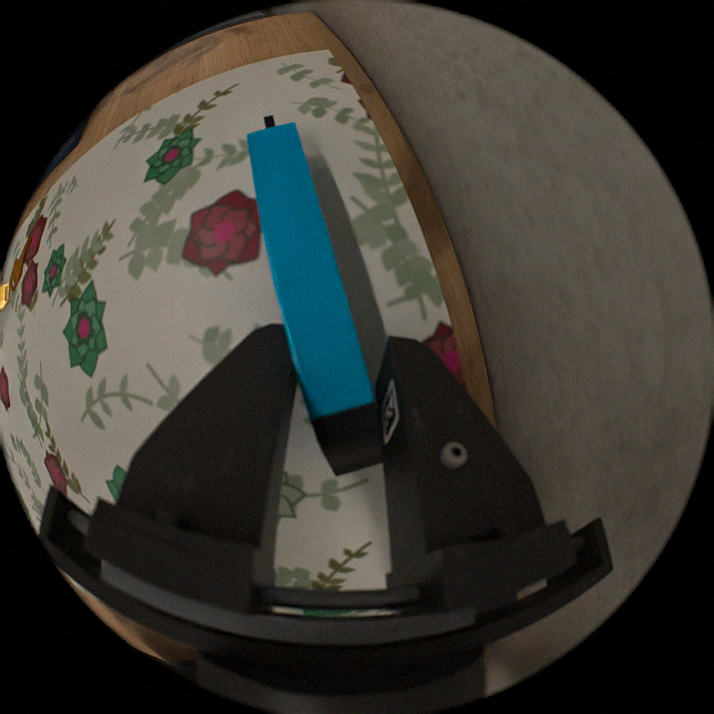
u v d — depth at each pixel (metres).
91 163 0.087
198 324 0.111
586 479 0.071
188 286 0.109
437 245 0.123
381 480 0.126
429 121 0.094
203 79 0.094
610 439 0.059
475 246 0.110
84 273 0.098
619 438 0.055
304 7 0.094
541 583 0.098
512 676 0.101
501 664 0.139
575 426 0.077
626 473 0.050
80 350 0.102
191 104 0.096
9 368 0.086
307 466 0.122
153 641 0.120
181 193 0.104
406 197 0.118
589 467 0.070
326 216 0.114
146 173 0.099
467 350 0.128
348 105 0.109
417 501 0.053
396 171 0.116
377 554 0.130
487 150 0.073
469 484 0.056
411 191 0.119
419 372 0.084
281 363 0.078
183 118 0.097
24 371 0.091
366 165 0.114
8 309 0.081
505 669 0.124
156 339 0.109
